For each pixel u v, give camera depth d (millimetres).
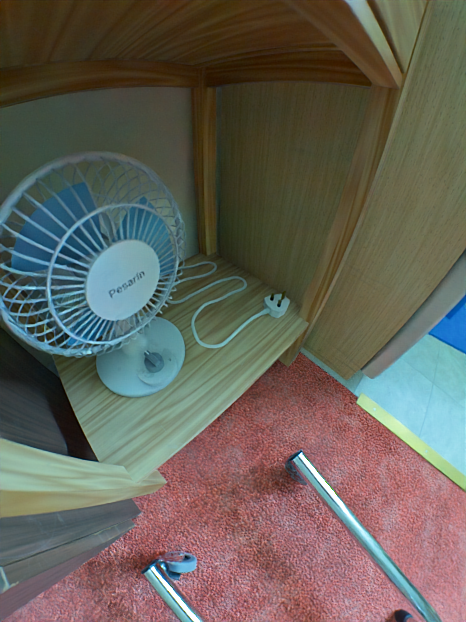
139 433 288
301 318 446
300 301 541
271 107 296
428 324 326
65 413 377
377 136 171
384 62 83
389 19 54
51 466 117
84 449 345
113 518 244
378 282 354
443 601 167
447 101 128
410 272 296
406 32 69
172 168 411
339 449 437
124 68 188
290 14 84
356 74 143
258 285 510
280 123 307
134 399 323
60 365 352
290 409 509
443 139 158
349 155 266
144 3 70
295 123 290
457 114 129
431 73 120
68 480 123
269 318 443
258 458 432
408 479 366
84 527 176
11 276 266
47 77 139
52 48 96
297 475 346
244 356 384
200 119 324
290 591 242
